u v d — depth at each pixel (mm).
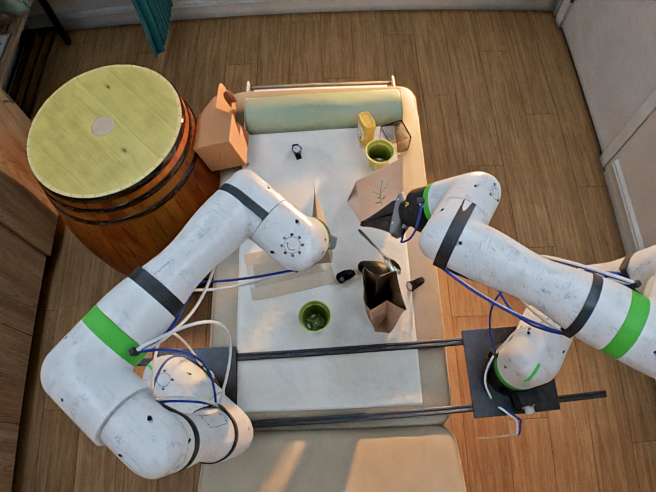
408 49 2753
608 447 1945
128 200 1451
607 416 1992
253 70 2713
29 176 2044
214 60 2748
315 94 1718
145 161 1443
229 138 1538
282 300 1504
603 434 1965
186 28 2852
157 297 826
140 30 2858
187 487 1922
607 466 1917
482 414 1343
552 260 951
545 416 2001
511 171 2443
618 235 2303
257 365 1431
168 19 2659
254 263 1549
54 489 1917
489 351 1401
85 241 1660
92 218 1490
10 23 2313
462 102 2607
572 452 1943
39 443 1988
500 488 1901
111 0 2723
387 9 2871
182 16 2857
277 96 1726
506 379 1268
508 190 2403
